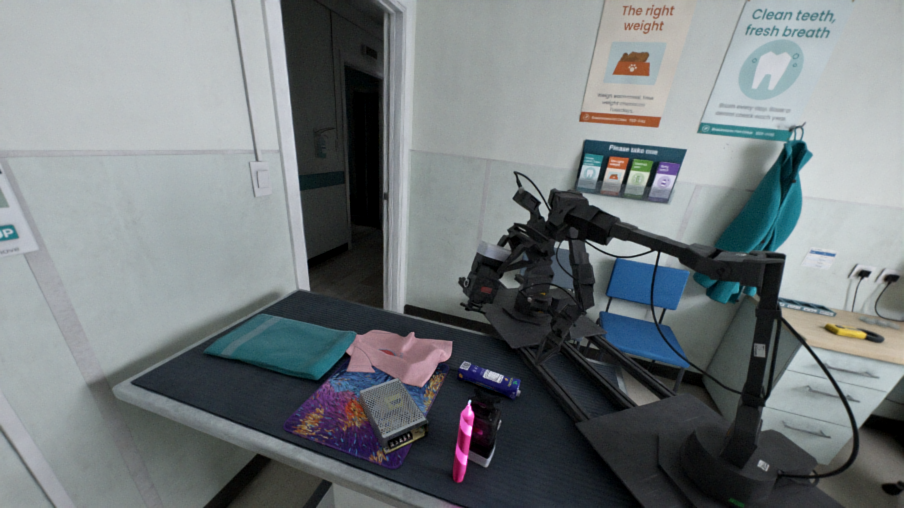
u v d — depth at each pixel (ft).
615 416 2.460
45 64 2.021
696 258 1.754
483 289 2.265
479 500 1.905
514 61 6.051
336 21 10.076
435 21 6.174
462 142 6.855
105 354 2.613
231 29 3.040
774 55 5.037
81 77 2.179
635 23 5.360
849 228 5.565
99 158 2.344
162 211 2.796
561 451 2.269
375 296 9.762
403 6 5.712
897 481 5.506
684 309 6.830
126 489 2.970
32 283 2.153
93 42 2.200
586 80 5.846
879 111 4.949
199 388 2.468
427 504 1.872
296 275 4.490
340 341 2.993
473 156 6.898
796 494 2.010
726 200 5.914
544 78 6.016
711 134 5.616
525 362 3.126
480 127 6.645
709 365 7.047
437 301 8.522
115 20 2.281
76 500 2.625
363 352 2.984
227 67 3.075
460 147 6.905
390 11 5.727
